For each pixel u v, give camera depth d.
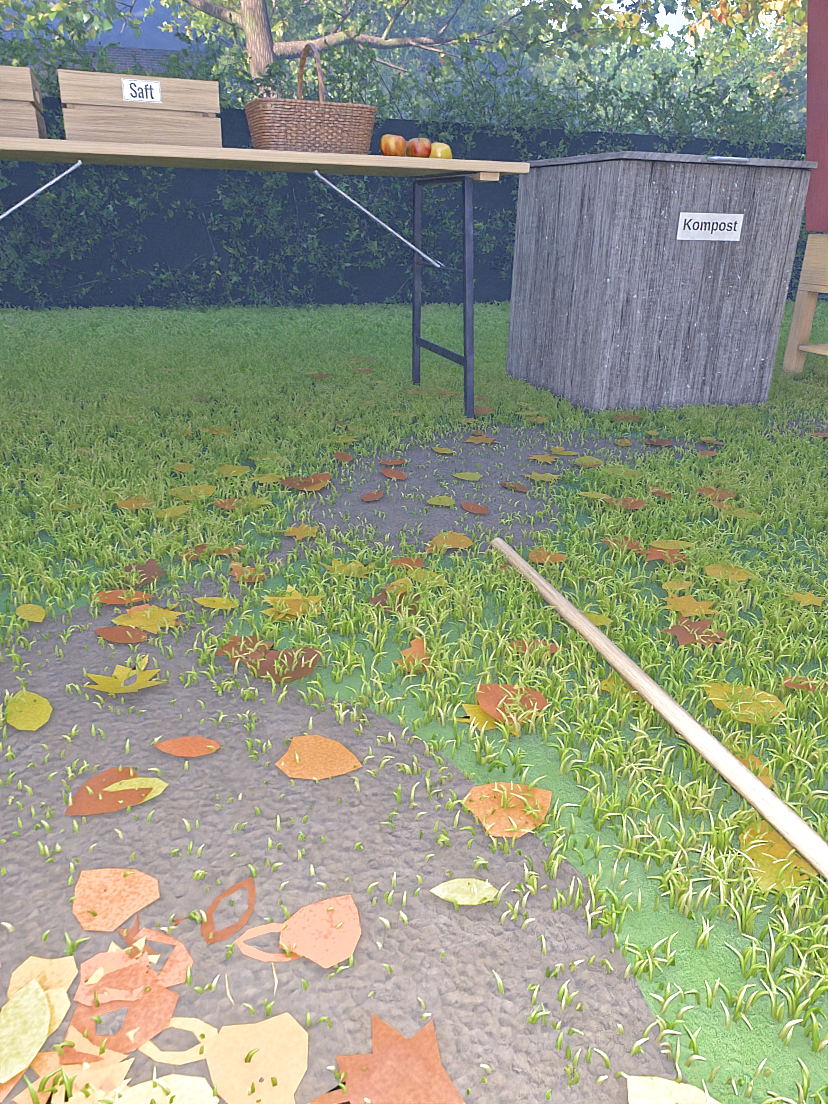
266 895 0.789
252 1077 0.623
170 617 1.308
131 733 1.026
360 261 5.565
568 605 1.313
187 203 5.101
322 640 1.265
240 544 1.620
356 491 1.942
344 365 3.483
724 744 1.007
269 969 0.712
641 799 0.937
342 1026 0.664
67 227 4.978
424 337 4.298
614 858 0.849
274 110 2.475
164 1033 0.654
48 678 1.141
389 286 5.763
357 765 0.974
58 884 0.795
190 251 5.278
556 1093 0.618
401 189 5.429
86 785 0.926
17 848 0.838
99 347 3.650
